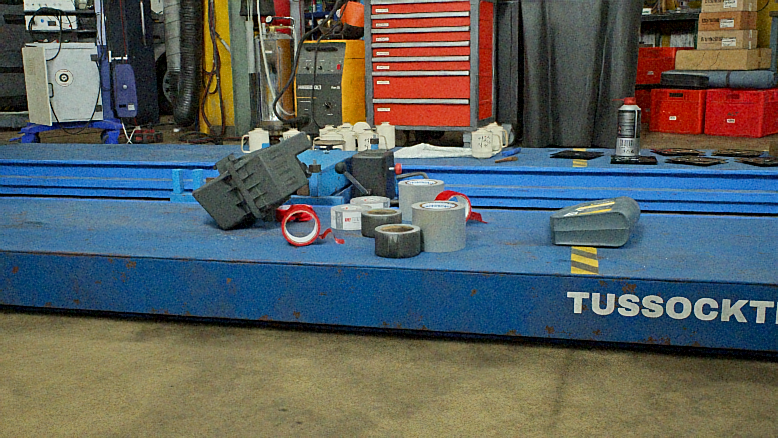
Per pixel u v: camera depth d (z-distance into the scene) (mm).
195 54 5747
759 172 2911
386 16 4684
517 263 1693
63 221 2210
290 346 1707
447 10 4578
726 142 5268
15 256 1895
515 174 3143
